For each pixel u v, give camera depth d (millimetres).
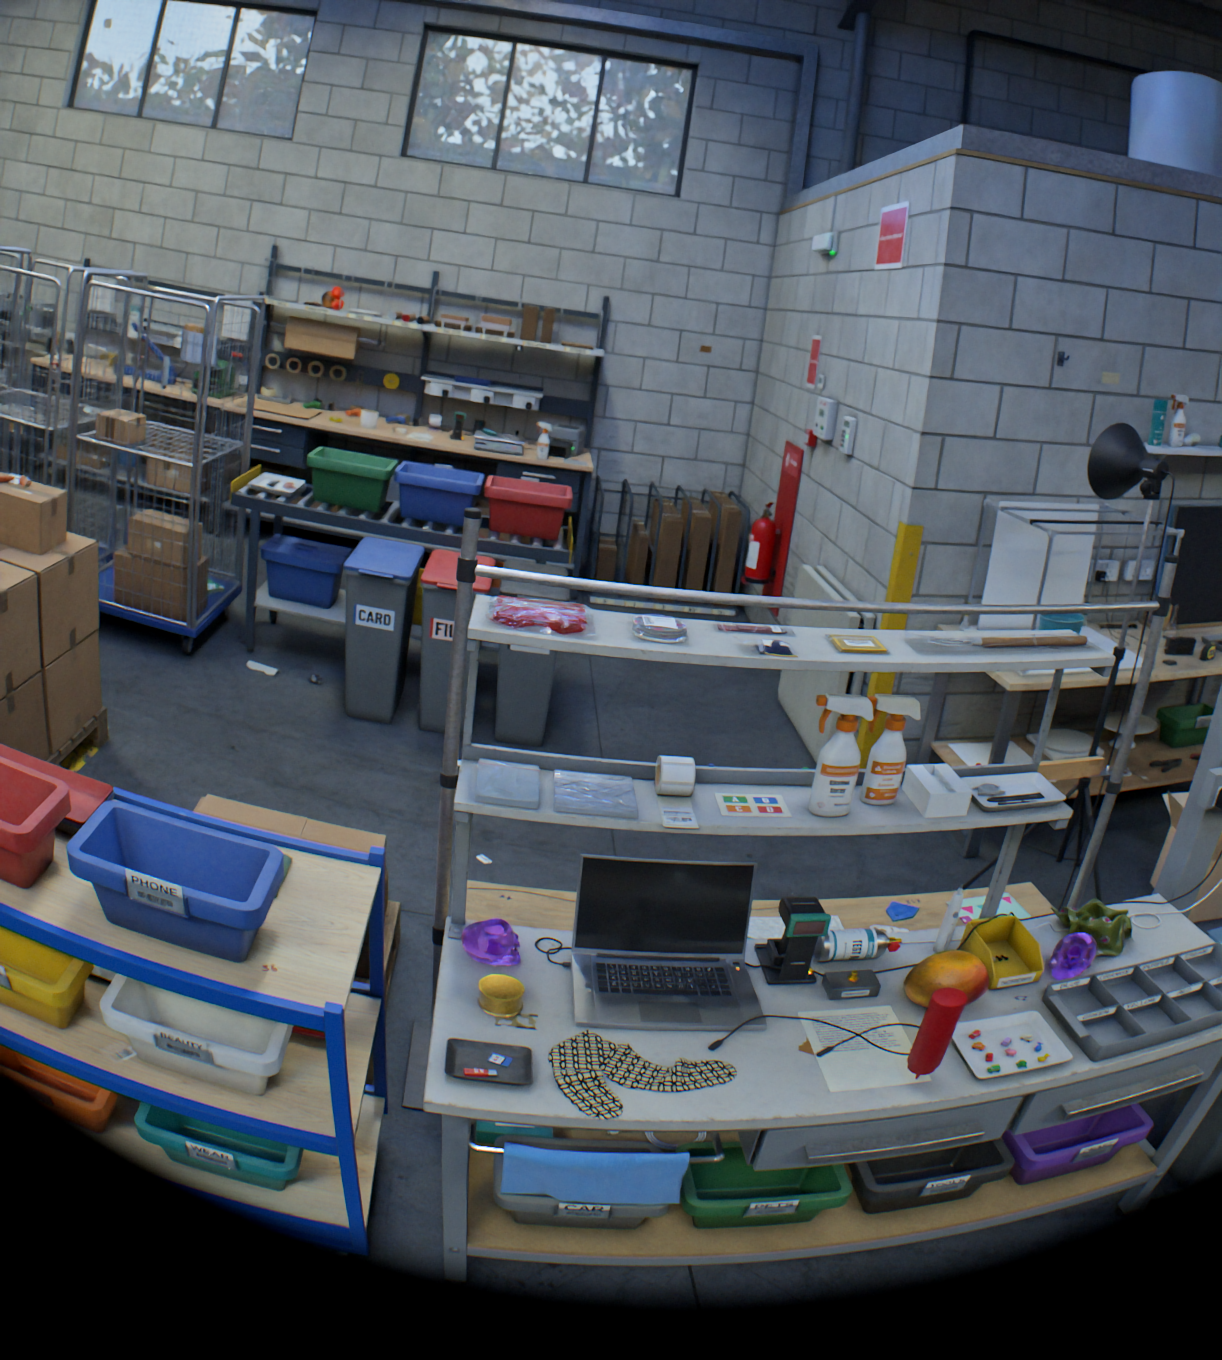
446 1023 1121
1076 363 4002
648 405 7035
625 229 7114
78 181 6602
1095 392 4009
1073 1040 1125
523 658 3804
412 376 6769
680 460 7030
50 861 1042
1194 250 4125
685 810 1410
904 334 4288
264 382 6689
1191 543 3843
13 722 2144
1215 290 4124
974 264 3975
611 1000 1252
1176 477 4029
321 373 6600
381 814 2926
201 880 1106
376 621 3735
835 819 1418
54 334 3814
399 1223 1026
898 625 3810
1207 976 1250
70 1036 904
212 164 6762
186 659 3807
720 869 1483
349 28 6973
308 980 999
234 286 6716
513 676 3795
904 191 4584
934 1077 1063
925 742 3707
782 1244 971
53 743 2391
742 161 7261
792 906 1410
